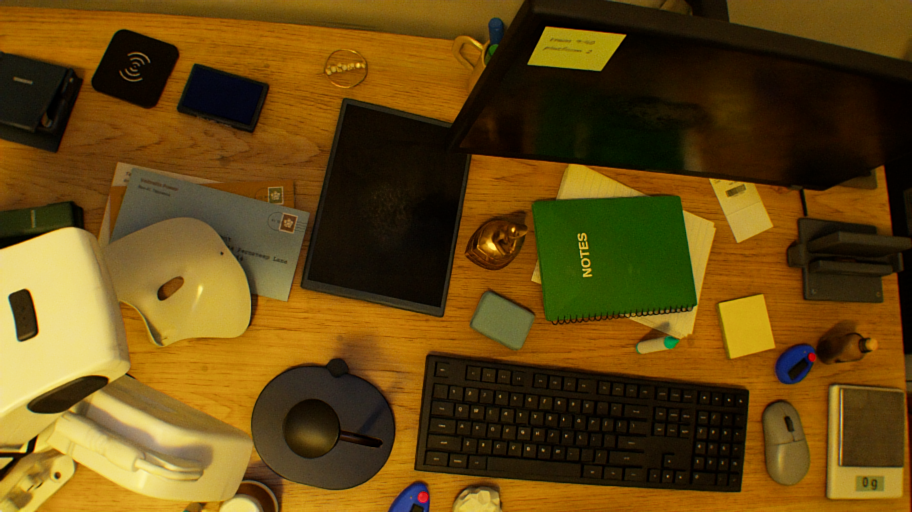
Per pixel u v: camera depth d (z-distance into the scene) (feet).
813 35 3.104
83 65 2.848
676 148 2.491
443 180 3.015
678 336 3.101
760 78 1.932
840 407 3.127
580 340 3.021
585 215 3.049
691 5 2.439
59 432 0.971
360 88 3.061
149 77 2.867
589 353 3.017
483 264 2.963
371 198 2.940
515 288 3.012
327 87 3.034
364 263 2.880
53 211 2.558
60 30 2.857
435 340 2.903
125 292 2.612
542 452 2.828
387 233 2.923
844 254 3.306
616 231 3.062
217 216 2.811
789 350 3.165
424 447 2.764
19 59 2.666
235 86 2.911
